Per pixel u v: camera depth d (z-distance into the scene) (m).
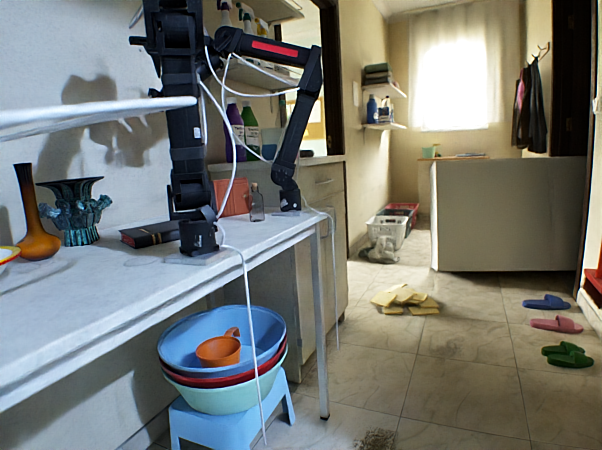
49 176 0.826
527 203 2.280
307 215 0.979
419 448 1.052
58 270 0.585
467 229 2.361
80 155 0.899
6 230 0.738
